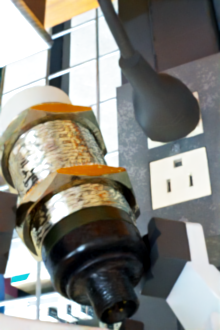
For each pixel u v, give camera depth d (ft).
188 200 0.976
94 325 8.461
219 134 1.008
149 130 1.025
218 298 0.468
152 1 1.466
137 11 1.534
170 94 0.973
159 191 1.012
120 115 1.139
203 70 1.093
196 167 0.999
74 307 7.420
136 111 1.008
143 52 1.447
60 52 3.881
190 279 0.496
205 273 0.489
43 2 1.312
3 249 0.482
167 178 1.017
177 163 1.036
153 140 1.055
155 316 1.096
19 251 3.049
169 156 1.037
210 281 0.482
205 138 1.018
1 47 1.257
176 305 0.520
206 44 1.307
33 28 1.212
